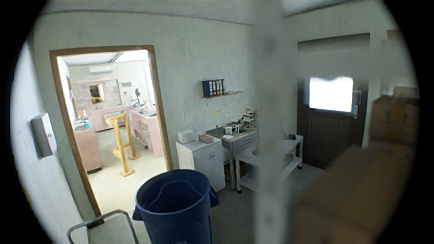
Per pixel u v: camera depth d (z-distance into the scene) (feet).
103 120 20.443
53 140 4.322
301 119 9.471
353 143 7.751
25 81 3.517
